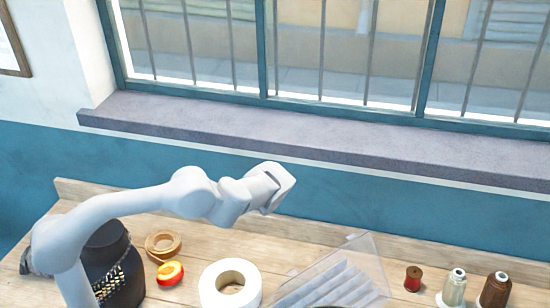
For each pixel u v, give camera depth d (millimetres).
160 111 1364
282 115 1340
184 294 1299
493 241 1287
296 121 1316
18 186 1659
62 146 1495
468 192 1219
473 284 1314
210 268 1295
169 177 1458
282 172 1072
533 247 1266
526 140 1230
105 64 1398
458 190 1223
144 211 814
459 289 1205
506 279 1185
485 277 1332
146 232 1479
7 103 1448
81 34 1282
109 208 786
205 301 1216
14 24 1279
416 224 1320
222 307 1200
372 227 1366
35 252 762
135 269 1194
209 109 1370
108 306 1209
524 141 1227
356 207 1339
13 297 1307
